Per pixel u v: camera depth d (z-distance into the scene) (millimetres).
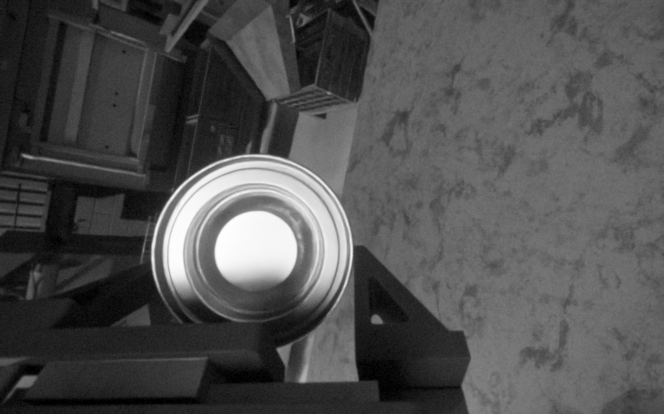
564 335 340
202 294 119
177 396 66
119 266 3140
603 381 311
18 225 3802
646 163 308
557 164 368
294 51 1557
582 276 335
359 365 91
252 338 72
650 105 312
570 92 367
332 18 1687
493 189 422
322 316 122
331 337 635
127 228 4373
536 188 381
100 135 2342
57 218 3195
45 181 3894
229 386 72
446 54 511
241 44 1903
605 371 311
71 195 3243
